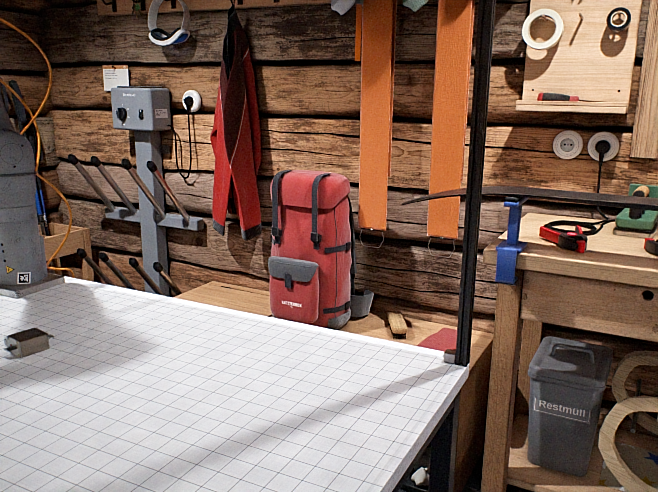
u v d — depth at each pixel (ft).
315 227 6.657
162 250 9.102
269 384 3.188
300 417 2.875
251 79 7.758
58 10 9.231
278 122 7.869
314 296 6.779
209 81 8.248
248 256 8.545
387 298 7.859
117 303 4.336
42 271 4.679
